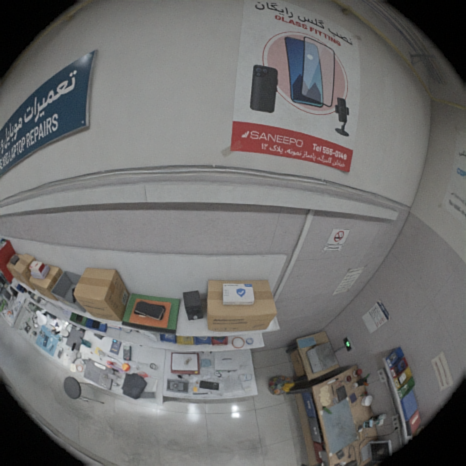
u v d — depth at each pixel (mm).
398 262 792
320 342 1455
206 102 369
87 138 347
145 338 823
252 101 377
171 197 484
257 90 356
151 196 472
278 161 494
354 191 570
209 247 662
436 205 432
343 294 1130
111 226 553
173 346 823
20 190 316
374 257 900
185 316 732
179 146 437
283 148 468
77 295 467
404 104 291
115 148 398
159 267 677
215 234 628
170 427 721
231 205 566
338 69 281
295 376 1429
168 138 417
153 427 653
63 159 354
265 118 409
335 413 514
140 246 624
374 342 819
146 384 771
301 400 1012
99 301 500
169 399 848
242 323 634
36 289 466
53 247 543
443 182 337
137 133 389
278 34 222
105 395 783
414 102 255
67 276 654
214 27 205
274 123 419
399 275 762
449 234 320
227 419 935
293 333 1500
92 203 446
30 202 349
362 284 1114
